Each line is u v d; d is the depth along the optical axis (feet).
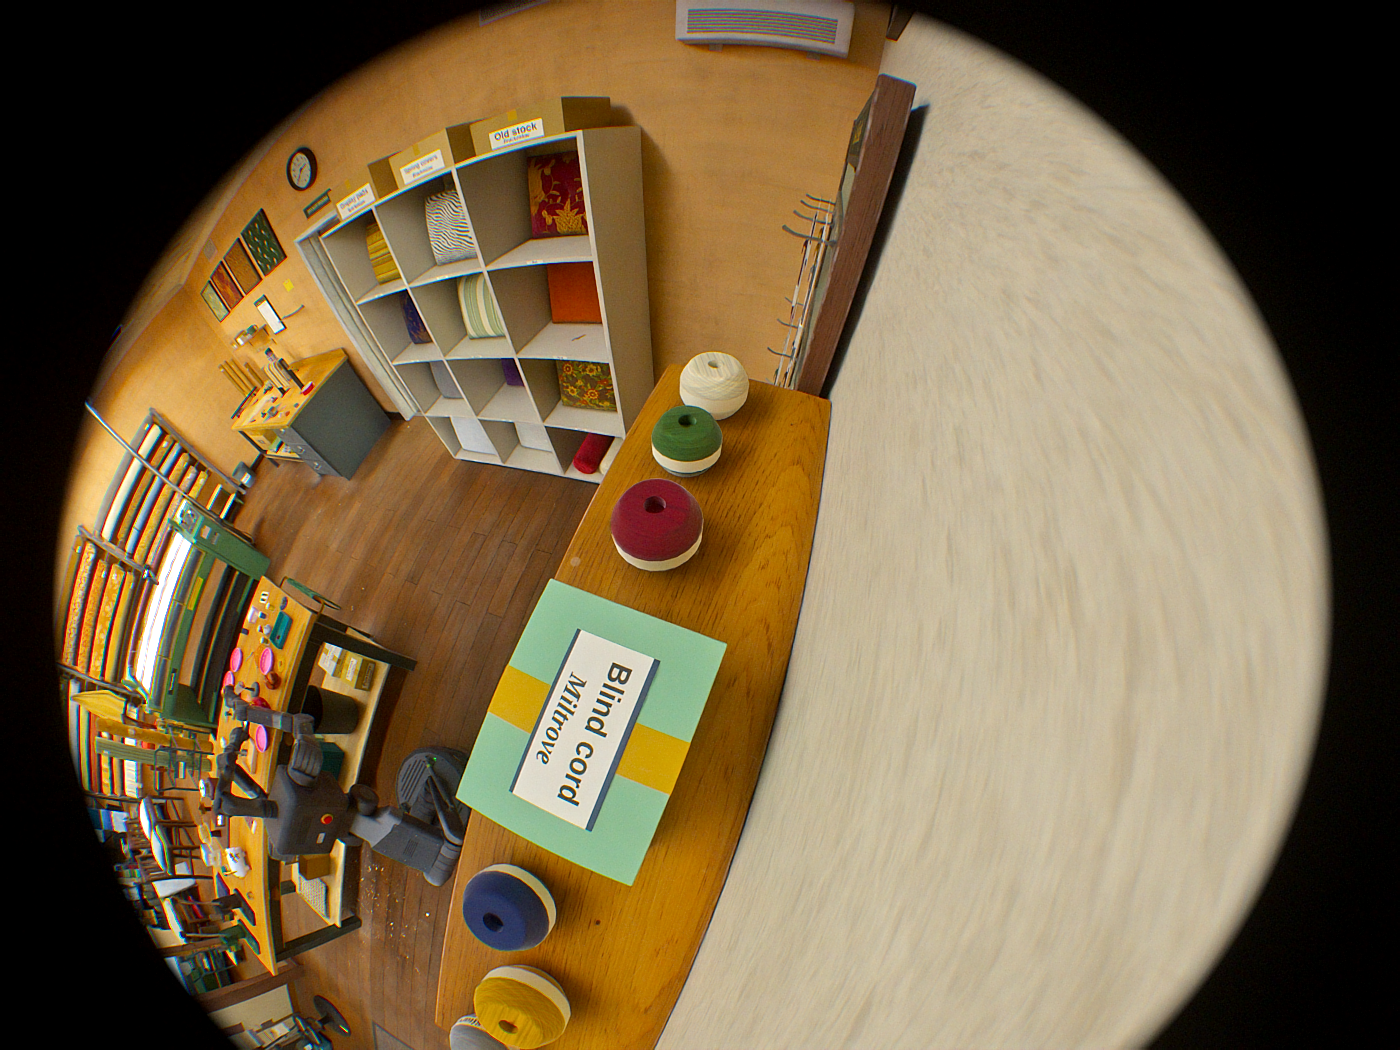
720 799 0.923
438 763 4.782
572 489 7.455
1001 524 0.276
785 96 1.190
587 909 0.796
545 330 4.535
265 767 2.570
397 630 6.309
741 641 1.073
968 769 0.239
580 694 0.738
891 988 0.173
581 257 2.785
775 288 3.781
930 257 0.451
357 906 4.113
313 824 2.077
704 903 0.817
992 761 0.214
